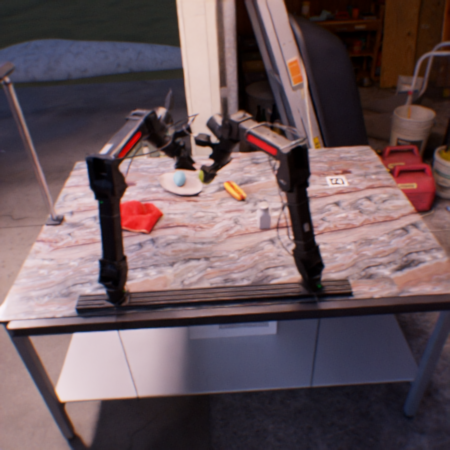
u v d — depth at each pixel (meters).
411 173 2.919
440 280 1.369
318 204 1.747
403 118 3.219
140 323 1.299
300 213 1.194
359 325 1.901
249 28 5.122
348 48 5.235
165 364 1.776
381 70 4.924
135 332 1.919
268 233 1.604
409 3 4.684
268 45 2.627
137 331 1.923
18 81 5.763
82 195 1.877
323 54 2.254
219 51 2.624
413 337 2.117
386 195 1.781
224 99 2.804
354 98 2.454
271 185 1.882
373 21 4.781
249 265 1.463
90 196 1.867
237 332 1.864
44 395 1.568
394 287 1.352
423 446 1.691
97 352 1.839
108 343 1.875
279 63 2.301
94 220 1.718
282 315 1.307
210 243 1.569
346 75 2.360
